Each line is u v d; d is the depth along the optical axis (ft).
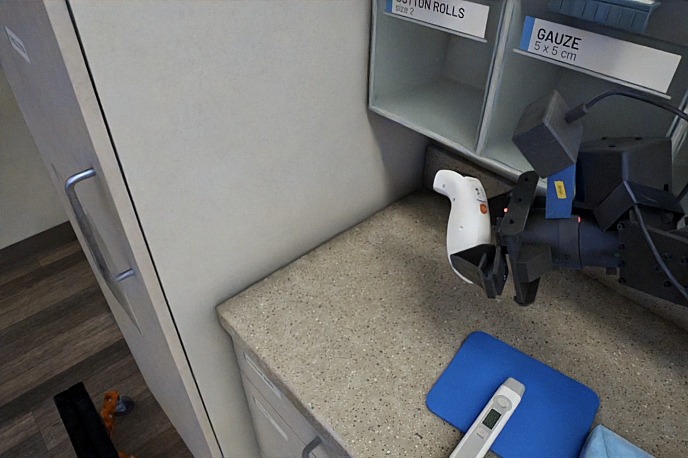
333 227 2.660
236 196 2.050
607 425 1.789
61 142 2.052
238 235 2.173
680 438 1.739
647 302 2.234
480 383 1.928
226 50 1.679
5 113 5.757
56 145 2.224
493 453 1.711
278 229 2.346
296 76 1.957
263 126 1.966
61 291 6.343
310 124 2.148
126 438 4.743
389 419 1.820
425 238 2.671
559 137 1.189
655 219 1.239
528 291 1.512
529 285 1.533
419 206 2.909
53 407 4.994
